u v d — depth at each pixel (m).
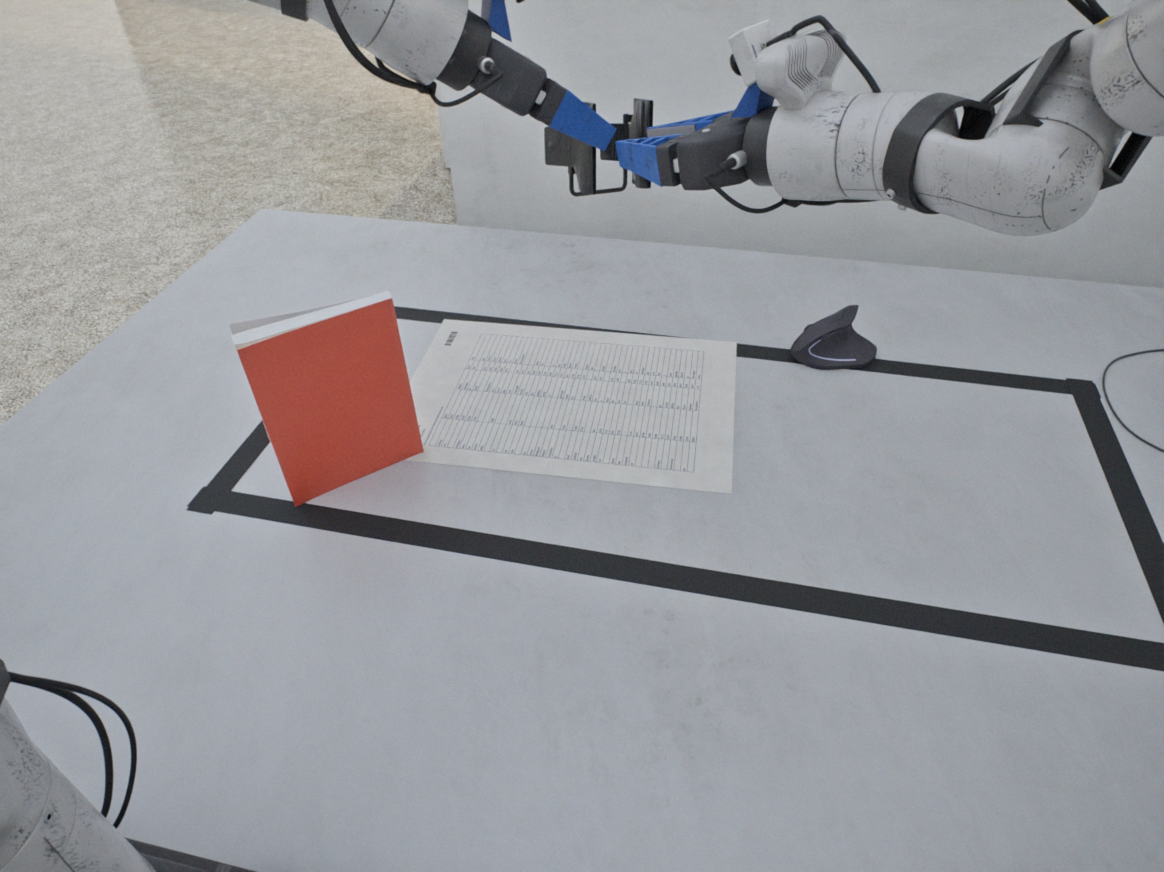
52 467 0.913
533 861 0.577
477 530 0.827
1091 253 1.288
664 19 1.209
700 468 0.893
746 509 0.844
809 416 0.961
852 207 1.329
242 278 1.244
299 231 1.366
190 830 0.597
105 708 0.676
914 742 0.641
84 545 0.819
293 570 0.790
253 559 0.802
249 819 0.603
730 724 0.656
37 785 0.393
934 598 0.751
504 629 0.732
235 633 0.733
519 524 0.833
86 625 0.742
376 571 0.787
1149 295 1.161
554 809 0.605
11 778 0.371
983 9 1.106
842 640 0.717
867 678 0.687
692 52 1.230
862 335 1.092
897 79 1.189
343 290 1.209
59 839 0.406
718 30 1.201
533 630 0.731
